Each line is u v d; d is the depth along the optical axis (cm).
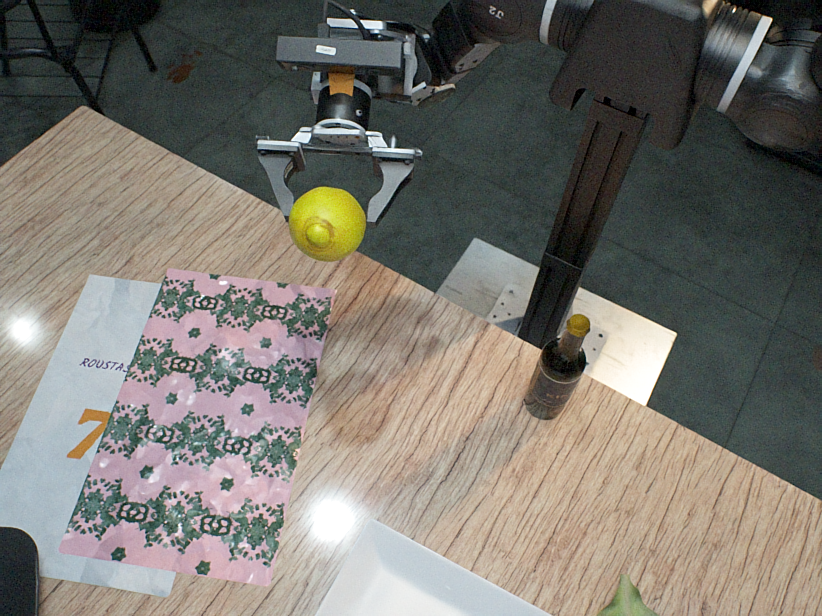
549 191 217.1
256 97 236.6
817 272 203.3
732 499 84.5
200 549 78.9
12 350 92.3
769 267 203.6
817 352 37.3
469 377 92.6
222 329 95.0
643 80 68.9
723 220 213.2
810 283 200.9
